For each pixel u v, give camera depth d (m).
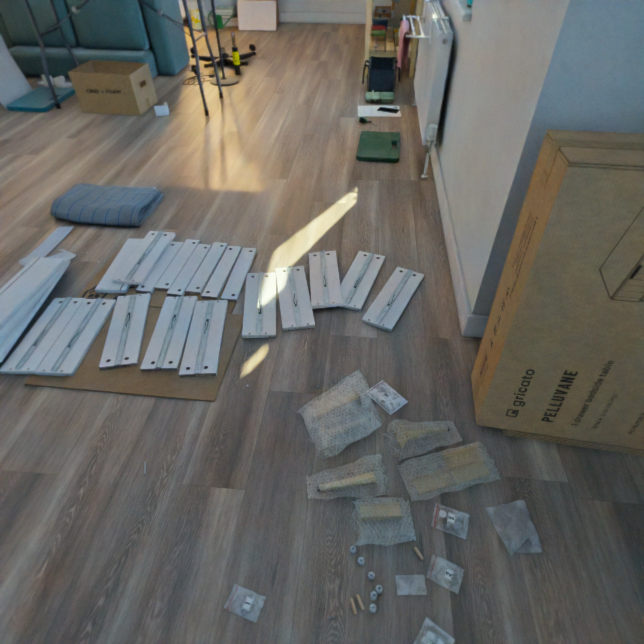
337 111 3.192
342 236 2.014
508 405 1.199
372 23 4.122
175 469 1.190
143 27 3.541
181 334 1.531
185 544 1.053
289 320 1.589
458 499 1.130
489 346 1.222
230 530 1.076
